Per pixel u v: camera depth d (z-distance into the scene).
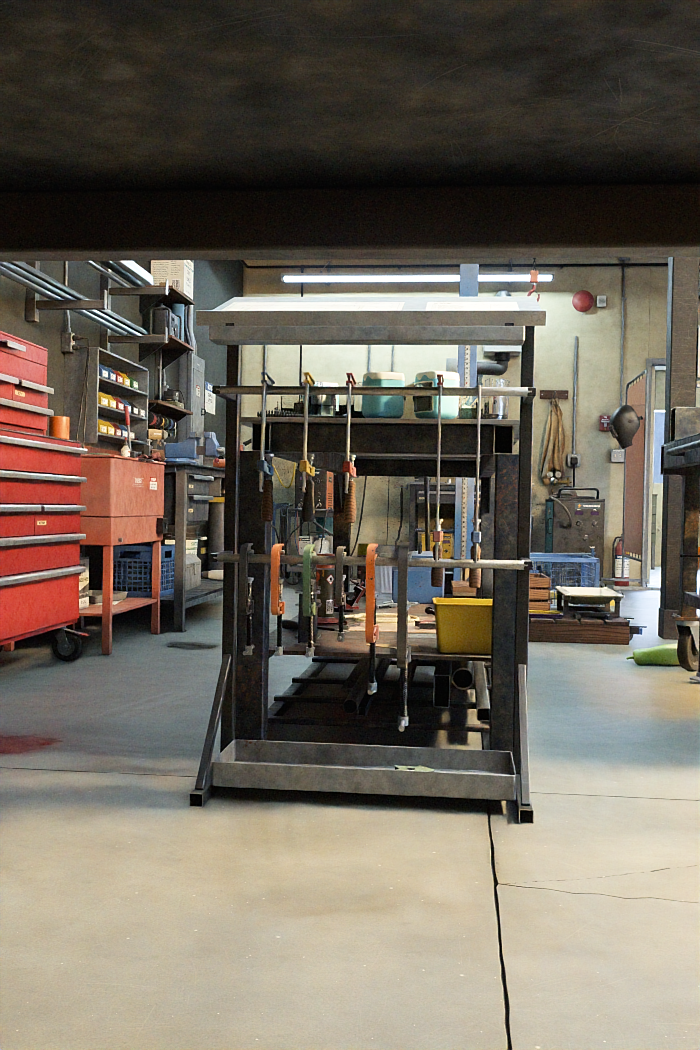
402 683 2.517
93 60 0.479
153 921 1.727
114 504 4.716
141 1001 1.449
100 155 0.611
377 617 3.758
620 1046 1.352
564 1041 1.362
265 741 2.662
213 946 1.633
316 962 1.583
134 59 0.478
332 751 2.644
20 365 4.038
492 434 2.744
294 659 4.685
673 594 5.678
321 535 9.055
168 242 0.671
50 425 4.450
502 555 2.734
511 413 9.815
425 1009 1.441
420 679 4.204
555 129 0.556
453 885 1.917
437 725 2.969
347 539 4.880
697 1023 1.416
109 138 0.582
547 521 8.862
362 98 0.518
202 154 0.606
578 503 8.309
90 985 1.494
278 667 4.446
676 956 1.628
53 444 4.153
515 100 0.517
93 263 5.584
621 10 0.422
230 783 2.431
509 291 9.799
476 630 2.854
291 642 3.048
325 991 1.489
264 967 1.563
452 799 2.482
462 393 2.430
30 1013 1.409
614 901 1.853
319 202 0.661
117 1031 1.366
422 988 1.504
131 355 6.736
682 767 2.835
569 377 9.753
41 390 4.119
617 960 1.610
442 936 1.688
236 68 0.485
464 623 2.854
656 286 9.655
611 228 0.642
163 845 2.110
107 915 1.748
